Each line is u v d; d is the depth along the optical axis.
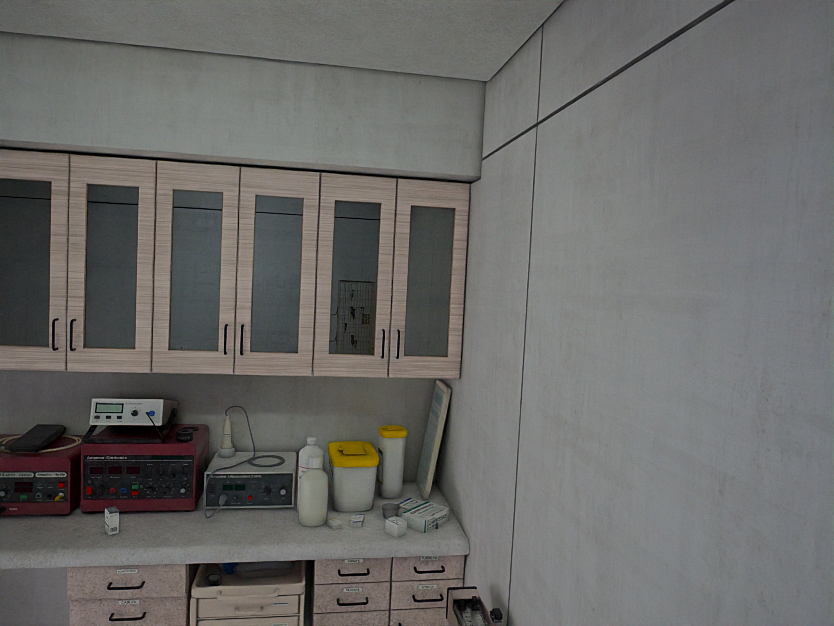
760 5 0.770
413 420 2.563
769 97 0.749
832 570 0.632
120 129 1.869
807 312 0.679
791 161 0.710
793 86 0.711
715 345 0.833
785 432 0.704
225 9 1.531
